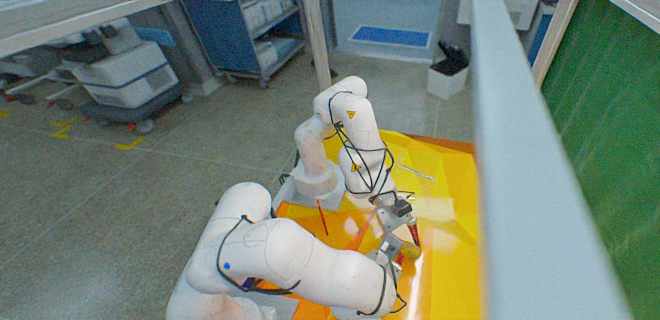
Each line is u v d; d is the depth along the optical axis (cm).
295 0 314.3
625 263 46.6
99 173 195.4
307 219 91.2
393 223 75.4
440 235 88.7
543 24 246.2
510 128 13.4
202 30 246.8
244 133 233.6
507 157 11.9
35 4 29.7
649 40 50.5
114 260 150.5
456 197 100.3
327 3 333.8
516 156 11.9
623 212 49.3
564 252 8.7
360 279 41.2
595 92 64.3
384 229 74.6
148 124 226.0
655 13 43.4
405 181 105.1
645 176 45.8
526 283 7.9
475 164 113.4
